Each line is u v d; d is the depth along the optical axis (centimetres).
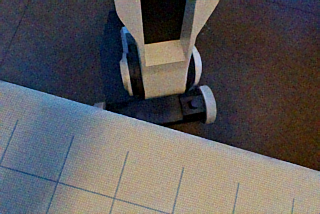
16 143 16.3
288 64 117.2
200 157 17.0
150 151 16.8
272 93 113.5
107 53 94.1
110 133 16.9
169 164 16.7
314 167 107.6
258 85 113.8
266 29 120.3
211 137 107.1
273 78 115.1
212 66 114.2
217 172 16.8
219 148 17.4
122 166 16.5
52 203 15.7
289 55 118.2
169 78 42.7
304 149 108.9
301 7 124.4
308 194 17.0
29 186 15.8
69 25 113.4
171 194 16.3
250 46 117.7
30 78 106.9
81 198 15.9
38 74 107.5
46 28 112.3
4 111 16.7
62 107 17.1
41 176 16.0
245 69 115.0
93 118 17.0
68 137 16.6
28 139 16.4
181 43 40.0
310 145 109.5
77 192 15.9
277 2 124.0
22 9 113.4
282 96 113.5
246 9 121.9
